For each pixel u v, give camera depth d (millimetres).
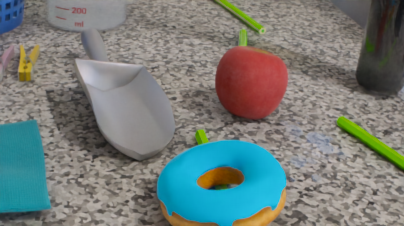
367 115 669
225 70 603
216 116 631
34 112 605
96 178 529
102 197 509
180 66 716
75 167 539
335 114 662
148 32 788
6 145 548
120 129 585
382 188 561
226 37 799
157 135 582
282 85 606
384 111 682
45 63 693
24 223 475
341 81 730
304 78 725
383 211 533
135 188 523
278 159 580
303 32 843
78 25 760
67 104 623
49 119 597
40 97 630
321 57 781
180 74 699
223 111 641
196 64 724
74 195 508
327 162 585
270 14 886
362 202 540
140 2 875
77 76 626
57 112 609
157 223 490
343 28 876
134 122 598
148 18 827
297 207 525
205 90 674
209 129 610
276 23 859
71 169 536
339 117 638
